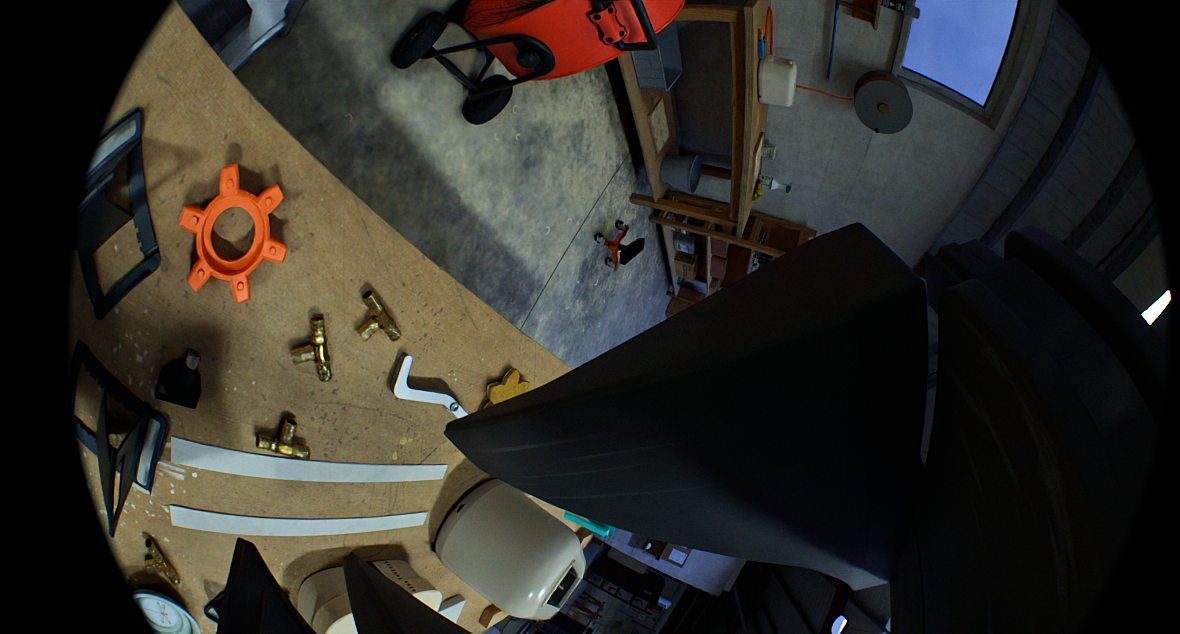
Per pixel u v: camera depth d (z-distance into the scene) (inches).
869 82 40.66
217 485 3.86
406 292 9.72
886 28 31.19
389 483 10.85
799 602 206.06
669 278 158.59
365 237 7.69
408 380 10.82
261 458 5.50
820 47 44.15
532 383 18.92
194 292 3.21
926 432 126.70
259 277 4.99
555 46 24.38
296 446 6.54
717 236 101.58
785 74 40.93
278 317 5.78
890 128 46.19
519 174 53.32
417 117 32.40
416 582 10.73
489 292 57.72
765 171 85.22
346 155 26.41
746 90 44.71
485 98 35.96
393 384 9.89
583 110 60.57
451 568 13.35
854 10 31.83
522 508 15.93
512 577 12.61
